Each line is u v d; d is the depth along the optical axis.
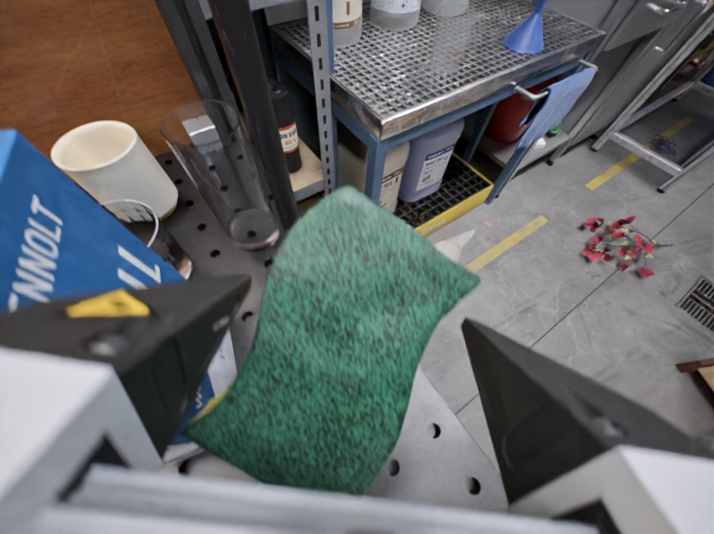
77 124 0.337
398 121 0.590
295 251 0.091
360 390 0.094
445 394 0.999
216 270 0.321
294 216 0.242
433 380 1.021
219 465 0.230
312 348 0.094
